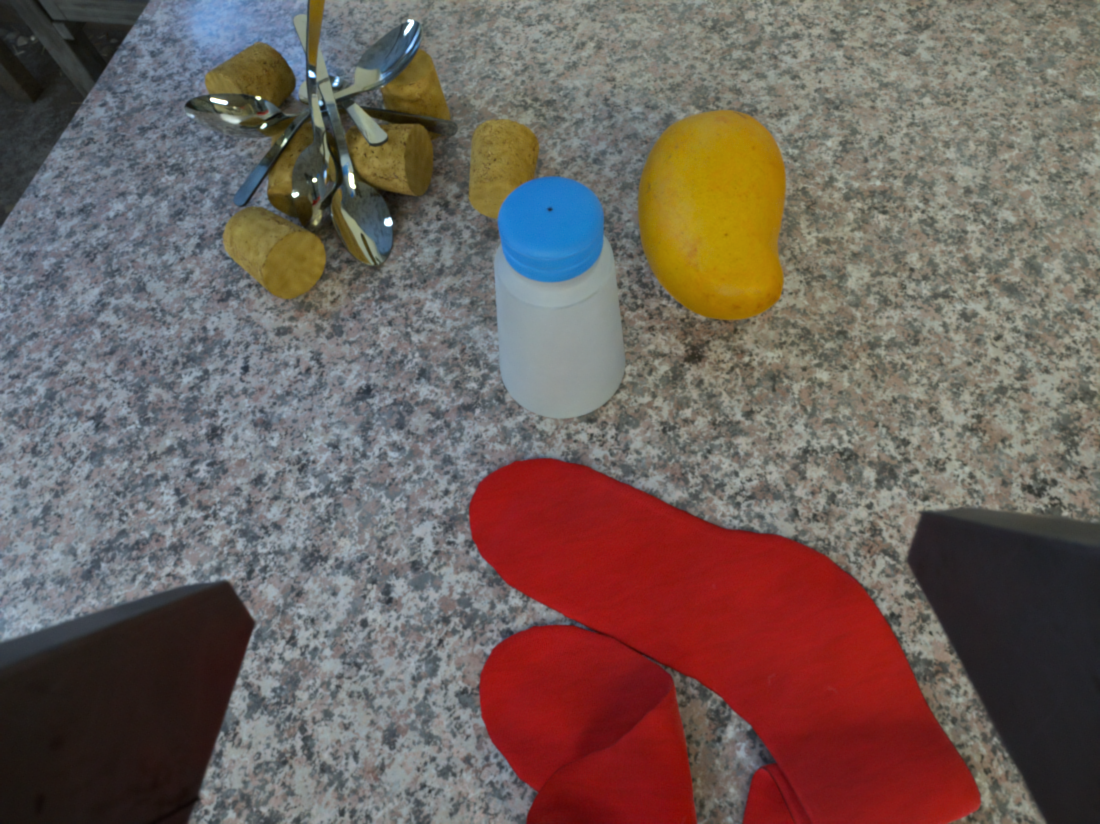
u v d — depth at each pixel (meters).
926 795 0.246
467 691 0.283
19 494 0.332
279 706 0.284
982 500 0.306
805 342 0.345
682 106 0.421
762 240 0.315
